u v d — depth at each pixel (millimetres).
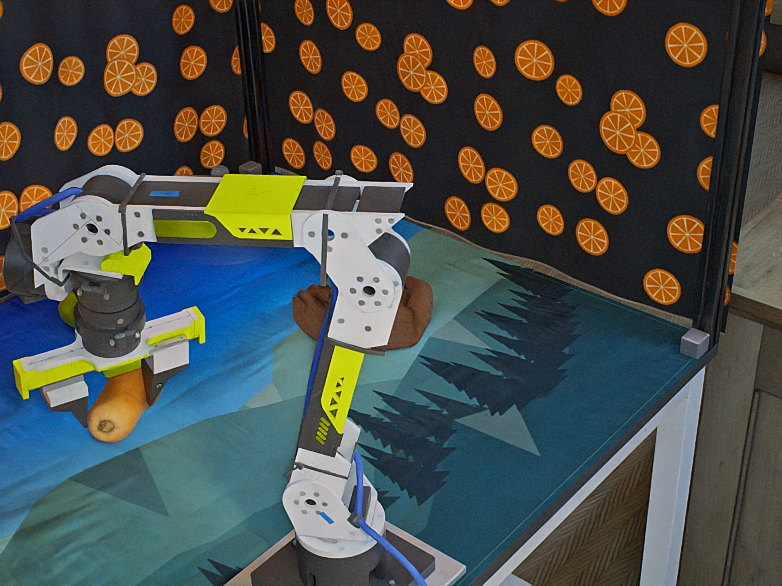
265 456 1468
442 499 1393
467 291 1764
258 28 1960
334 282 1037
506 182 1773
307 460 1160
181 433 1511
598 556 2508
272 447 1482
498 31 1655
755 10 1364
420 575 1144
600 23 1554
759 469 1845
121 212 1028
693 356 1604
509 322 1693
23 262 1083
